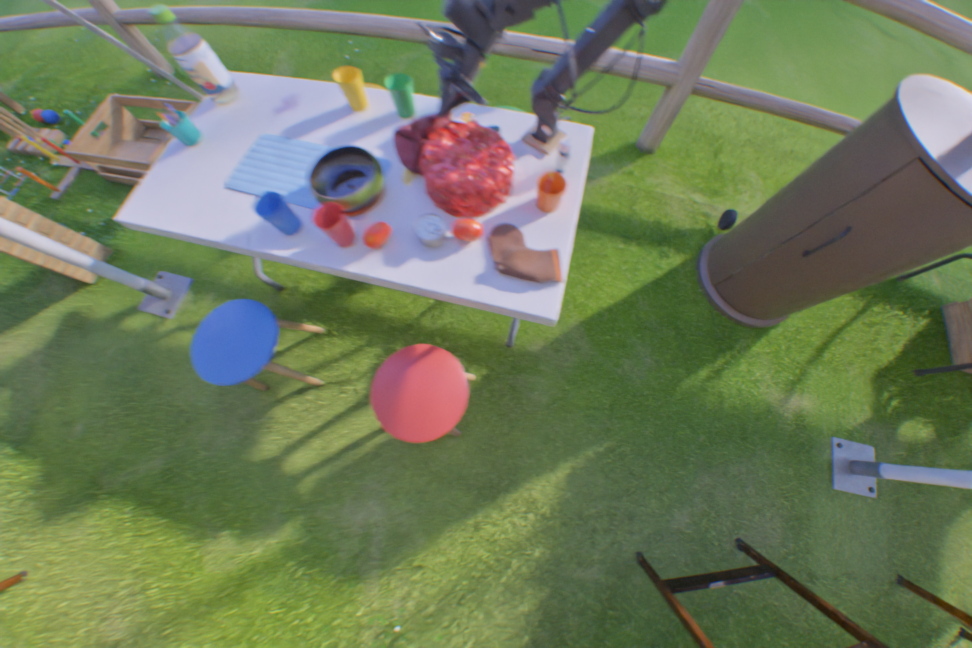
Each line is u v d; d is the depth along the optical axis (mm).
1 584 830
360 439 1068
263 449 1055
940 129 519
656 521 995
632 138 1476
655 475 1038
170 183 738
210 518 986
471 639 896
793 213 837
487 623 910
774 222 902
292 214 652
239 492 1012
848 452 1051
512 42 1165
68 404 1074
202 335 861
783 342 1180
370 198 665
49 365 1134
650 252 1294
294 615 908
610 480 1033
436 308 1207
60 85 1656
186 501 984
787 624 898
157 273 1258
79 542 948
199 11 1269
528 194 724
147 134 1493
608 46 541
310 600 922
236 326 870
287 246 681
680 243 1309
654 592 934
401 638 879
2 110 1229
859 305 1216
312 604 919
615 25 507
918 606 896
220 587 914
